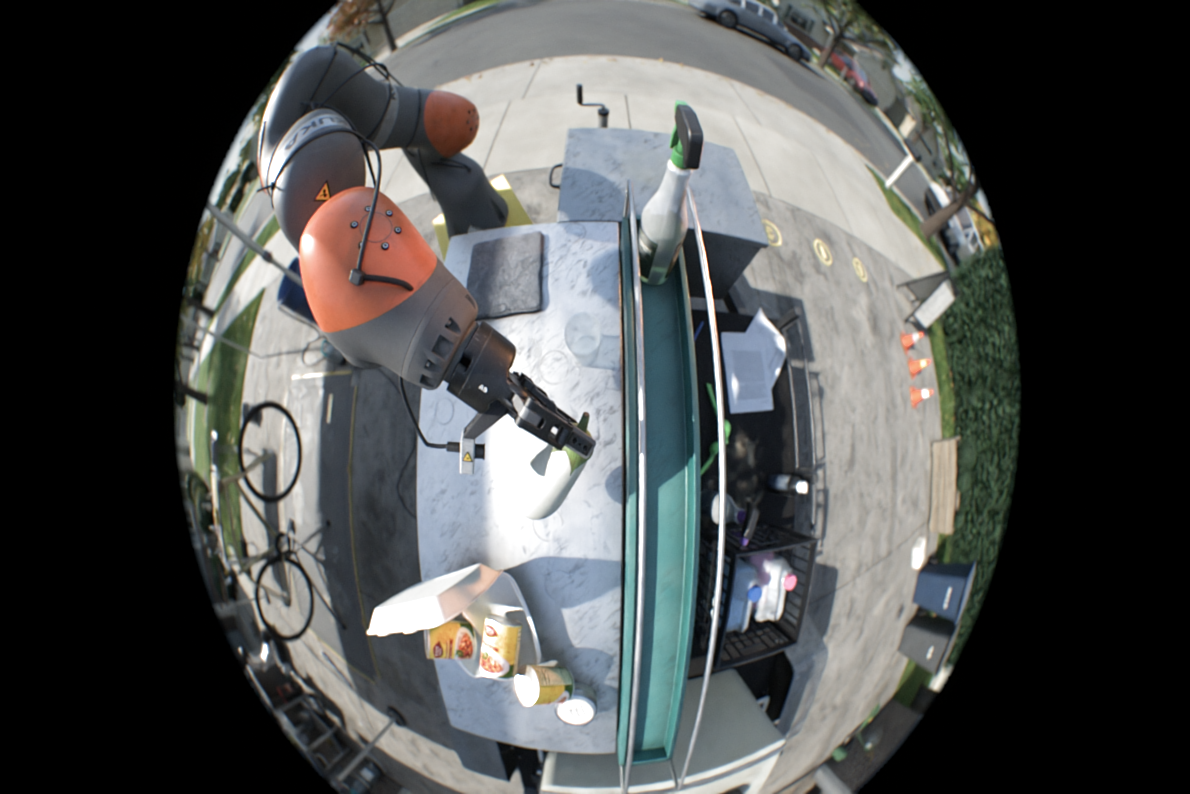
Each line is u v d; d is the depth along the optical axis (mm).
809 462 1371
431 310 185
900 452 1363
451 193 568
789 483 713
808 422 1415
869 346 1525
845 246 1707
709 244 704
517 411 229
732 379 919
